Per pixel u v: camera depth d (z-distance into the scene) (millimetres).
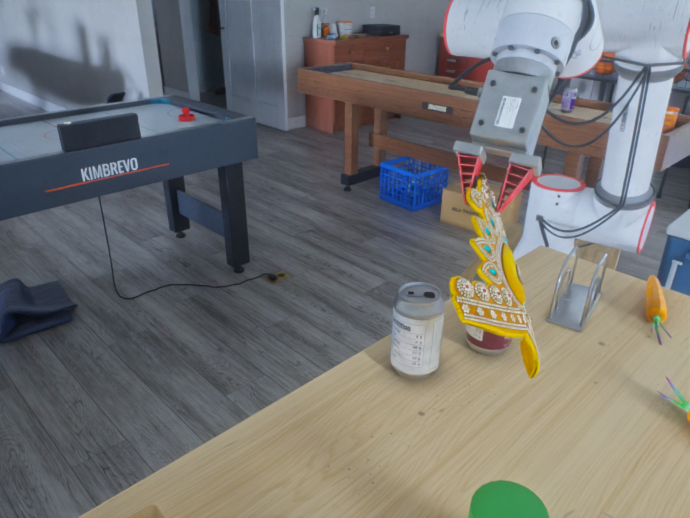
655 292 911
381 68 4027
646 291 972
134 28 4265
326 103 5419
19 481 1709
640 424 681
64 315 2492
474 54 741
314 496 582
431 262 3061
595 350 816
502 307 493
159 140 2300
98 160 2150
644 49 939
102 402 2032
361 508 569
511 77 571
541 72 567
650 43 928
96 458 1797
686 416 694
